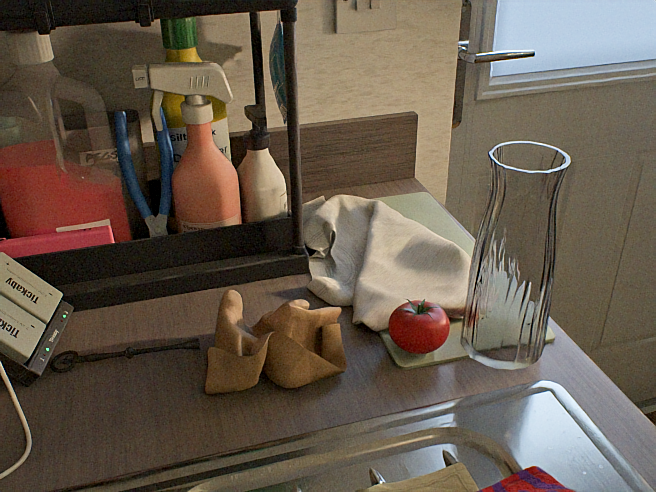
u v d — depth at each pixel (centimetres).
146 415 61.2
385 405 61.9
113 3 60.8
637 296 164.2
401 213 92.8
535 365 66.3
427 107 100.1
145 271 77.4
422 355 67.2
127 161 77.2
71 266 74.5
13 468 55.9
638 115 137.5
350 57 93.1
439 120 101.8
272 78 83.2
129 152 77.6
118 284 74.8
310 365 62.3
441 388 63.7
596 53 128.8
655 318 170.1
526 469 54.0
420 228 84.5
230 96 72.7
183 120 73.4
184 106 72.4
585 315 162.0
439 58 96.9
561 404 61.3
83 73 84.3
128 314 74.4
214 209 76.9
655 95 136.2
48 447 58.2
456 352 67.6
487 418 60.0
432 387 63.8
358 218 89.0
